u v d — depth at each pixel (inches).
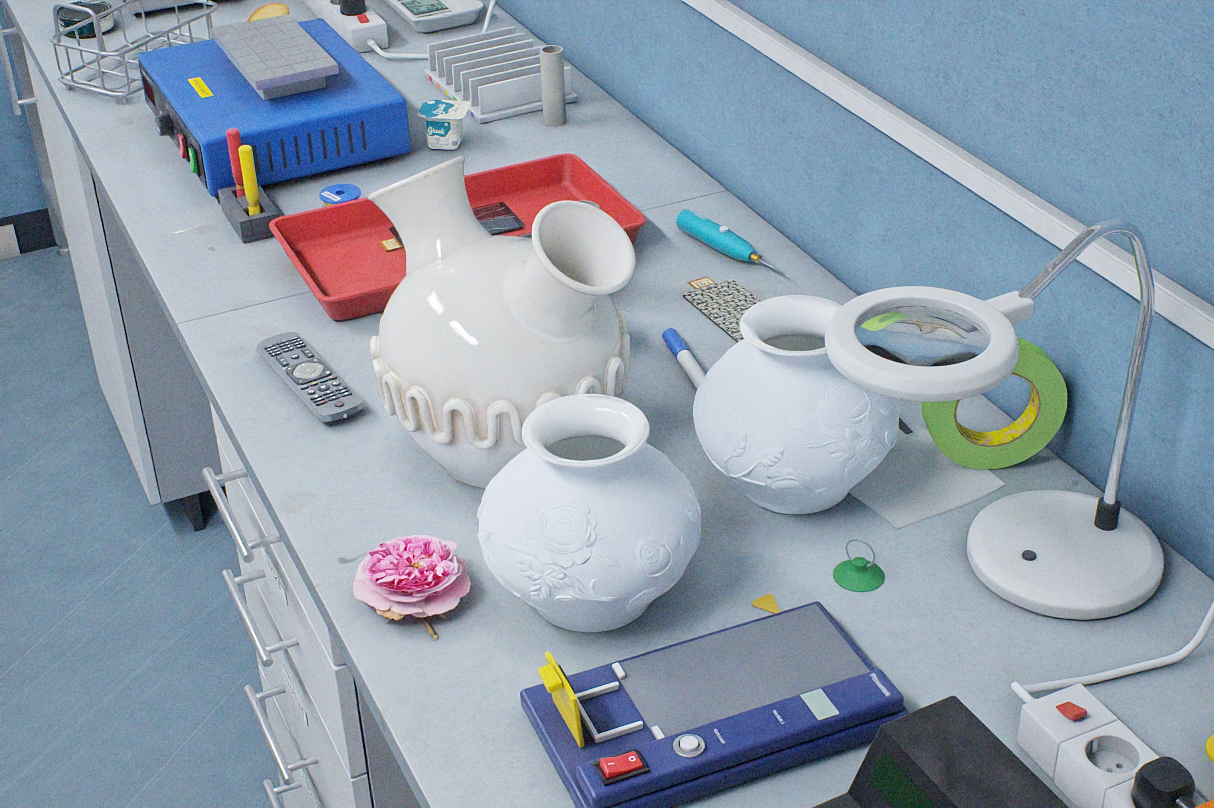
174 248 80.09
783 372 58.72
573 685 52.94
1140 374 55.56
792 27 74.01
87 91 96.46
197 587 114.77
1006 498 60.62
